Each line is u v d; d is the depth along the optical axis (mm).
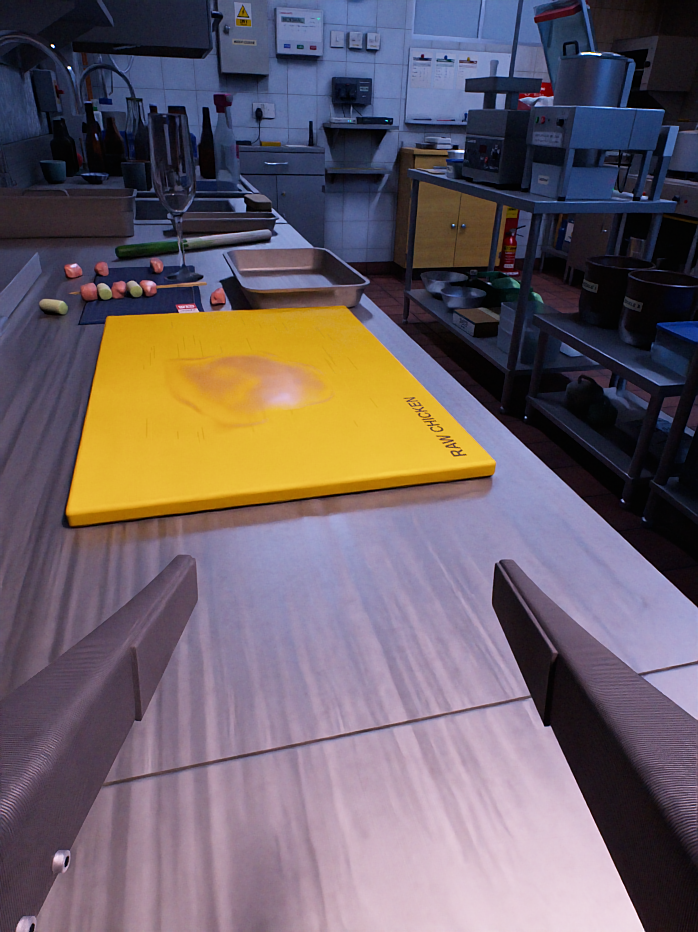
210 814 230
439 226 4561
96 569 349
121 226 1207
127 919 199
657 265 4086
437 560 365
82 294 805
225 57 3869
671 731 85
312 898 206
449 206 4507
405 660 297
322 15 3921
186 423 481
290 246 1193
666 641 313
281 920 200
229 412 501
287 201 4195
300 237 1281
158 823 226
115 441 452
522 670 124
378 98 4299
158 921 199
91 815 228
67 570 347
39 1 1587
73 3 1606
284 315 742
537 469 463
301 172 4128
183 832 224
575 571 360
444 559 366
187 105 4039
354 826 227
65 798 82
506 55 4358
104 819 227
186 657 295
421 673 291
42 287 874
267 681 284
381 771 247
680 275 2111
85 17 1900
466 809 234
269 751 255
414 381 571
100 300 818
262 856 217
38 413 521
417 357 669
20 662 289
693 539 1908
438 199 4463
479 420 535
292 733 261
